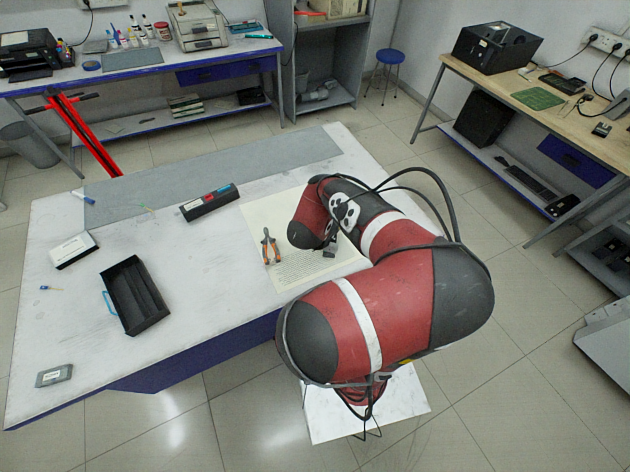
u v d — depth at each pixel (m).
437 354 1.565
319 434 0.801
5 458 1.246
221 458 1.271
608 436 1.364
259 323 1.219
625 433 1.373
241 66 2.146
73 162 2.201
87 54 1.945
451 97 2.741
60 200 1.157
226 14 2.312
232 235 1.079
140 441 1.298
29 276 0.953
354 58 2.699
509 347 1.599
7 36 1.709
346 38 2.702
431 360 1.545
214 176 1.264
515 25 2.046
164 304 0.886
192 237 1.068
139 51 1.989
